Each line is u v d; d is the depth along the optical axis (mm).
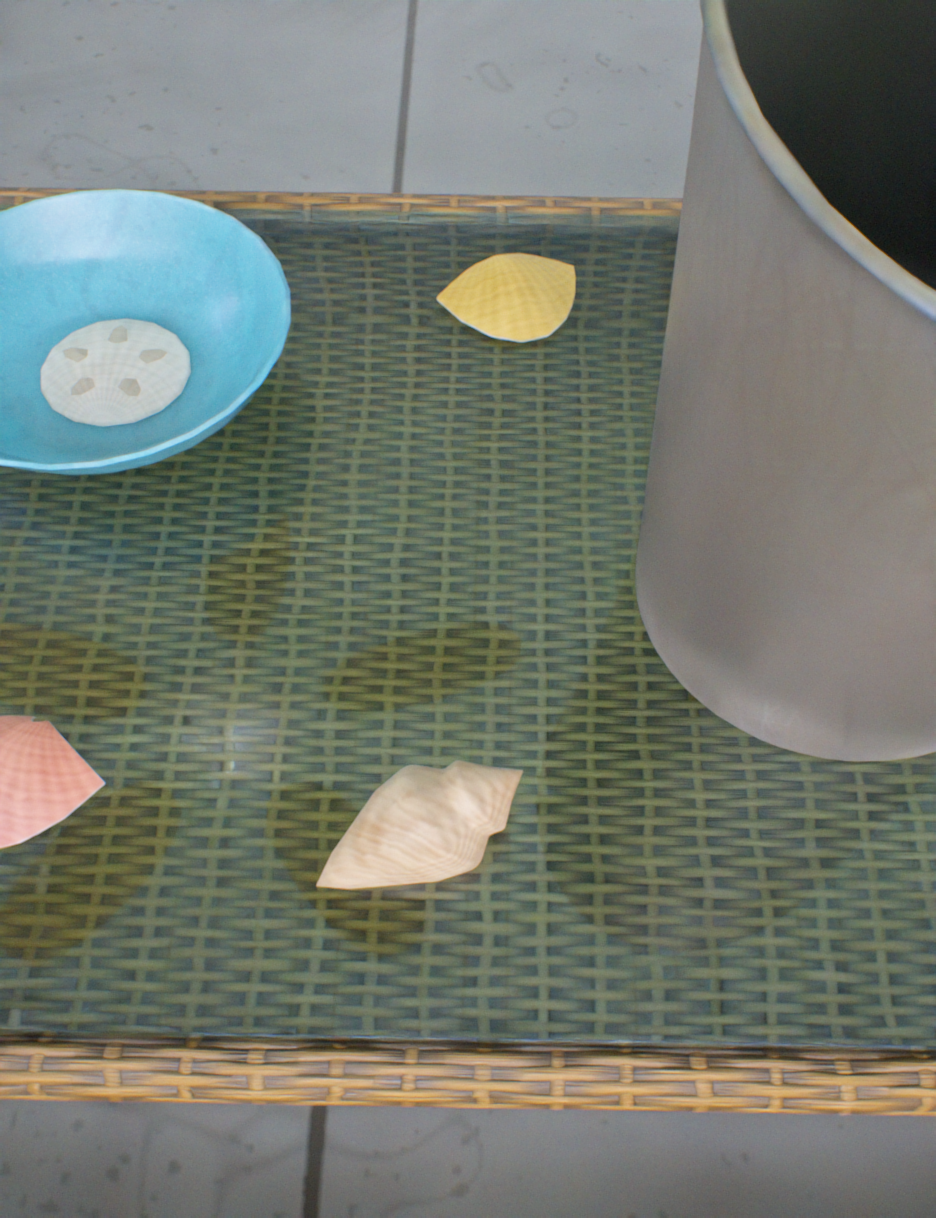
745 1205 740
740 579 292
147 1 1349
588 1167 750
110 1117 763
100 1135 758
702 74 196
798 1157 754
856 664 291
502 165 1216
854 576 239
